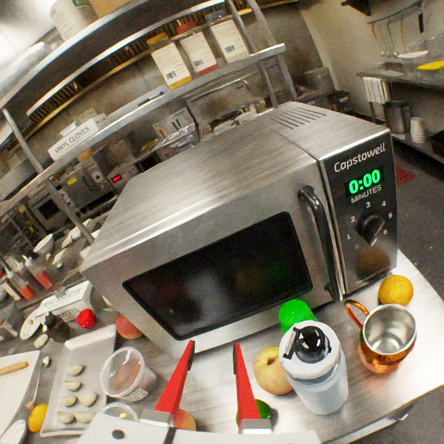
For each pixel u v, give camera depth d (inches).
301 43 117.20
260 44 116.75
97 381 21.49
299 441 3.39
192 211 13.57
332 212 14.02
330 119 16.13
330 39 108.08
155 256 14.12
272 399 14.80
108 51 72.50
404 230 61.20
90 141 29.83
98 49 30.83
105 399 18.30
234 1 96.29
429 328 12.86
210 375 18.23
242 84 124.78
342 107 112.96
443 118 63.28
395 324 13.82
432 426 26.53
